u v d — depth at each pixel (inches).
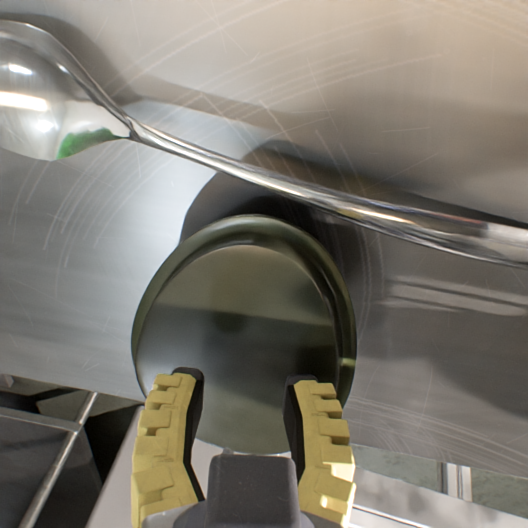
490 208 9.68
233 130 9.72
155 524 6.75
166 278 10.55
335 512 7.21
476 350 11.92
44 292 13.58
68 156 10.09
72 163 10.89
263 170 9.20
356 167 9.70
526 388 12.35
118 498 73.44
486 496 81.64
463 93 8.52
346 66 8.62
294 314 9.71
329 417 9.02
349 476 8.06
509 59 8.08
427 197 9.79
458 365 12.32
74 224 11.92
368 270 11.11
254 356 10.34
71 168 10.97
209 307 10.03
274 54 8.72
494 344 11.70
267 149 9.82
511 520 20.11
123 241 11.95
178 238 11.58
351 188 9.99
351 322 10.14
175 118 9.80
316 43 8.49
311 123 9.34
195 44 8.87
